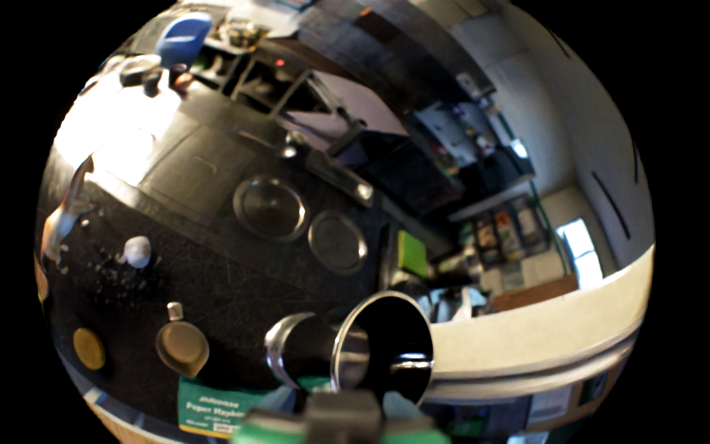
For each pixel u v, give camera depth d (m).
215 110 0.628
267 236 0.622
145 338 0.229
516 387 0.229
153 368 0.215
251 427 0.052
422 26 0.944
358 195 0.969
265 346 0.357
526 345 0.273
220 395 0.234
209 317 0.325
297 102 2.054
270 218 0.658
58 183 0.114
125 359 0.182
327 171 0.909
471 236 3.679
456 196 2.583
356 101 1.034
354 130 0.928
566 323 0.224
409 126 2.096
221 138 0.612
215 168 0.544
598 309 0.172
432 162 2.215
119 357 0.175
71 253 0.153
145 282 0.265
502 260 3.257
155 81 0.404
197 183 0.518
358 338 0.419
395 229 1.141
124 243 0.252
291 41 1.402
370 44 1.567
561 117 1.492
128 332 0.210
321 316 0.307
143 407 0.156
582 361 0.146
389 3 0.773
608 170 0.931
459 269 1.052
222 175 0.580
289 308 0.437
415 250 1.146
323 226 0.789
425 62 1.516
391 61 1.733
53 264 0.103
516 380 0.238
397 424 0.066
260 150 0.715
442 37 0.996
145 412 0.152
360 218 0.936
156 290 0.275
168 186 0.454
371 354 0.391
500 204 3.291
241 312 0.369
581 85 0.502
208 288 0.344
